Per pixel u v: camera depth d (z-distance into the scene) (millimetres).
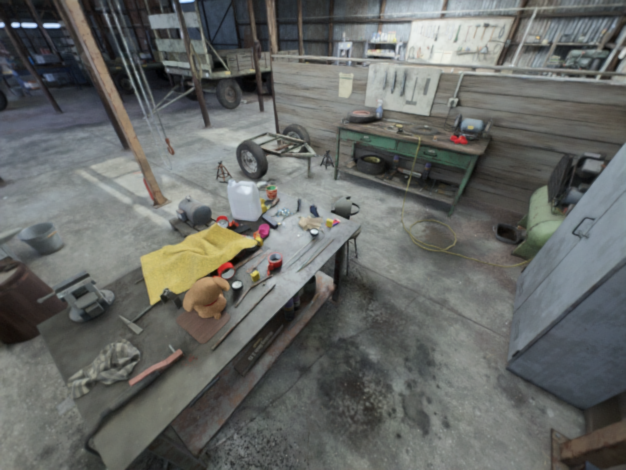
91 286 1086
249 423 1451
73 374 922
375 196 3465
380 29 7342
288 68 3991
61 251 2603
